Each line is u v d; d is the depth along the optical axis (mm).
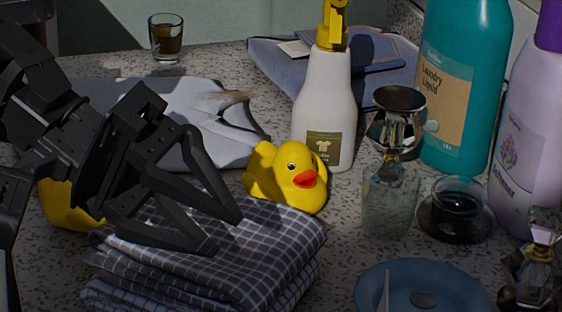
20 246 909
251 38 1272
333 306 858
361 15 1535
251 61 1282
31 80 668
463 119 1014
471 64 981
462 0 970
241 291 759
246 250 810
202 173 669
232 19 1948
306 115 1012
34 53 686
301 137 1027
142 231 719
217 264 790
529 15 1071
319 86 998
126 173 730
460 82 996
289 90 1171
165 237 721
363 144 1109
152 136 654
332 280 890
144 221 854
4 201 634
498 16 960
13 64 671
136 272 799
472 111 1007
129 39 1895
